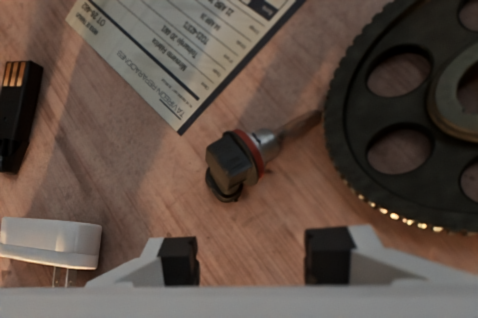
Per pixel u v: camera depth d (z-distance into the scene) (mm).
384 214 183
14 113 327
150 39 267
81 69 306
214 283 239
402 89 184
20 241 294
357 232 102
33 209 339
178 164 255
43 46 332
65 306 88
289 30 214
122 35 281
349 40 197
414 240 181
